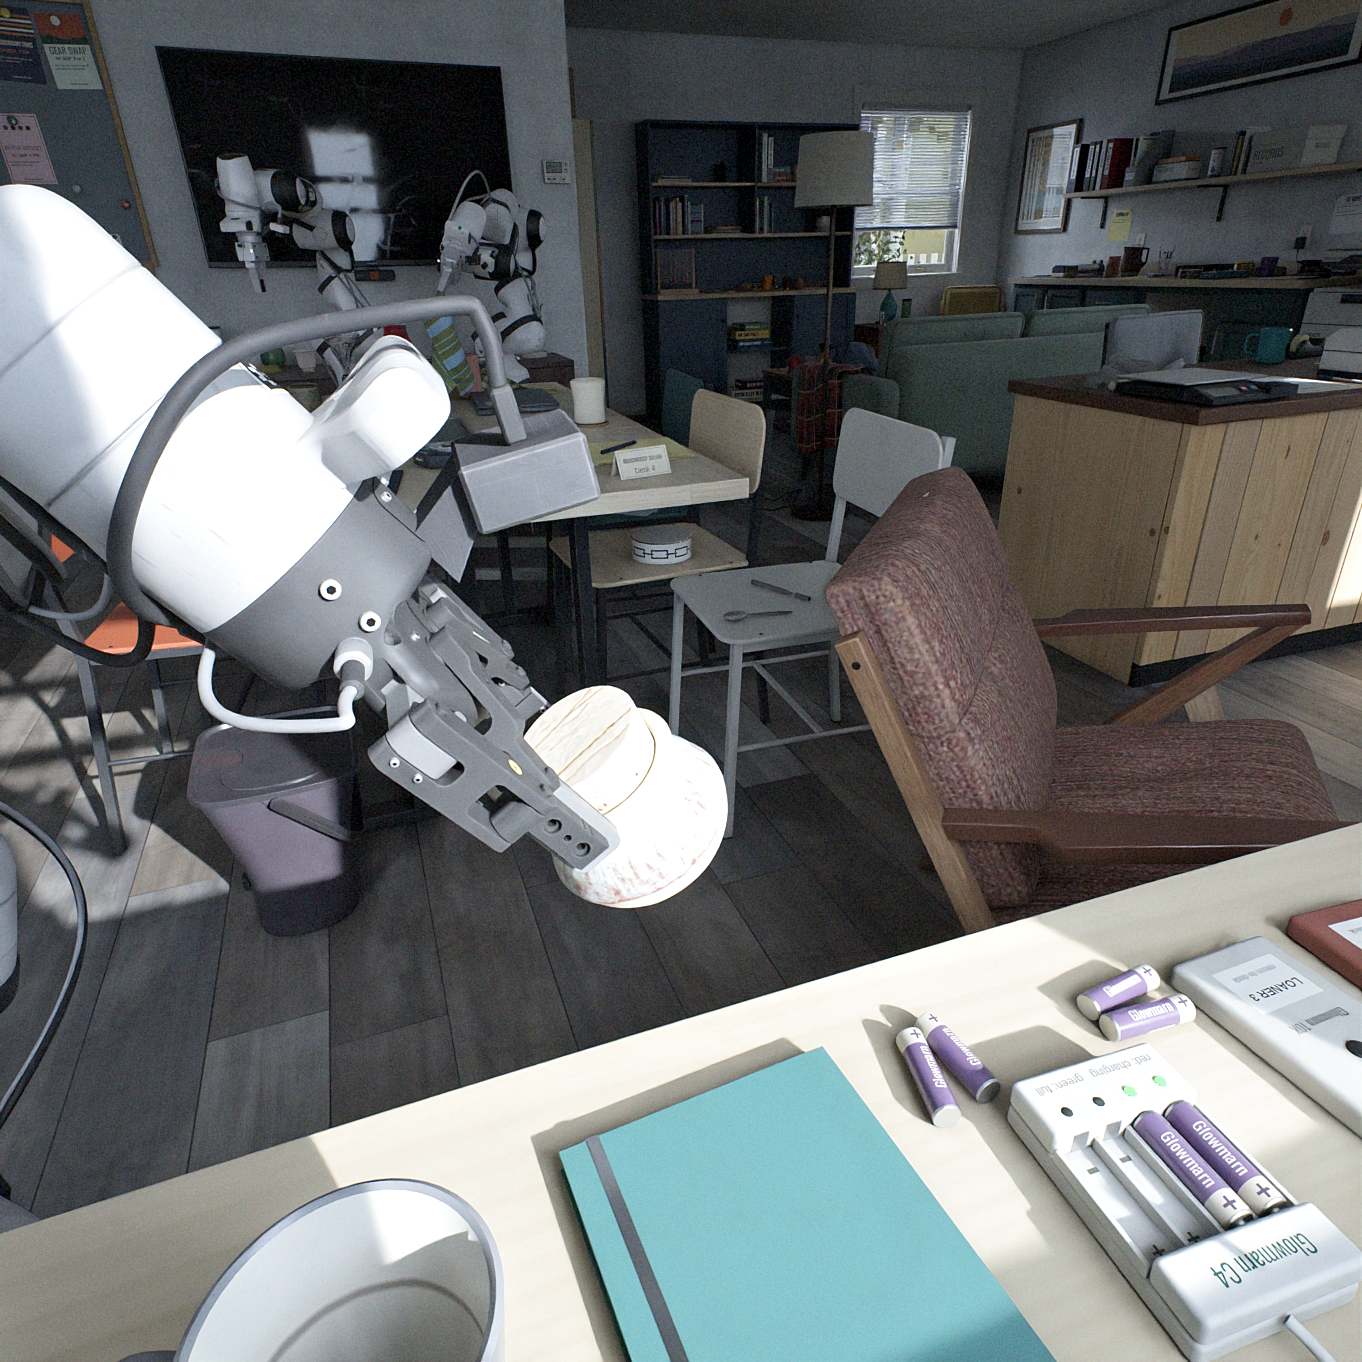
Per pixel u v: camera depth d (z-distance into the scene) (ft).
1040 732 4.052
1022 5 18.920
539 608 10.193
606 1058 1.558
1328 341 8.442
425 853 6.206
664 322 21.349
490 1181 1.359
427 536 0.981
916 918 5.498
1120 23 20.452
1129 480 7.950
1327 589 8.647
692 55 20.558
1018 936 1.813
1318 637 8.914
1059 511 8.790
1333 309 15.044
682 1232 1.239
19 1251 1.293
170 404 0.770
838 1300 1.158
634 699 8.293
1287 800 3.960
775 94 21.476
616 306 22.056
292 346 12.800
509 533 13.424
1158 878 3.654
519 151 12.842
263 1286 0.892
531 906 5.680
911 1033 1.536
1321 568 8.501
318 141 11.774
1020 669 4.069
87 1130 4.311
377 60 11.670
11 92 10.849
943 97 22.815
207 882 5.978
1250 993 1.601
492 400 0.939
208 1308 0.835
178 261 11.994
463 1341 0.976
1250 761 4.273
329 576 0.894
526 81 12.555
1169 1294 1.142
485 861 6.107
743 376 23.775
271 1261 0.896
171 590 0.875
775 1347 1.111
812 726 6.327
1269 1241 1.179
